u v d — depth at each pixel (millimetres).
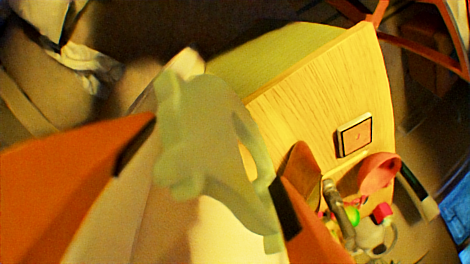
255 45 504
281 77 252
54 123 1087
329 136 309
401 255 765
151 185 216
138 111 257
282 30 454
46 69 842
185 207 243
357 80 248
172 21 836
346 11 710
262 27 628
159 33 864
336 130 303
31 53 741
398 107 1240
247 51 509
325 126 296
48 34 559
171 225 203
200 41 914
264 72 335
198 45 901
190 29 872
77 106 1040
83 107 1052
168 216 208
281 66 308
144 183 189
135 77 990
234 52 600
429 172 948
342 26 876
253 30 685
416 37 699
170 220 207
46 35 564
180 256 182
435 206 632
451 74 606
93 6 703
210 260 214
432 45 595
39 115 897
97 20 757
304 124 290
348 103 272
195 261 194
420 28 640
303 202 69
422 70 815
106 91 990
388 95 266
